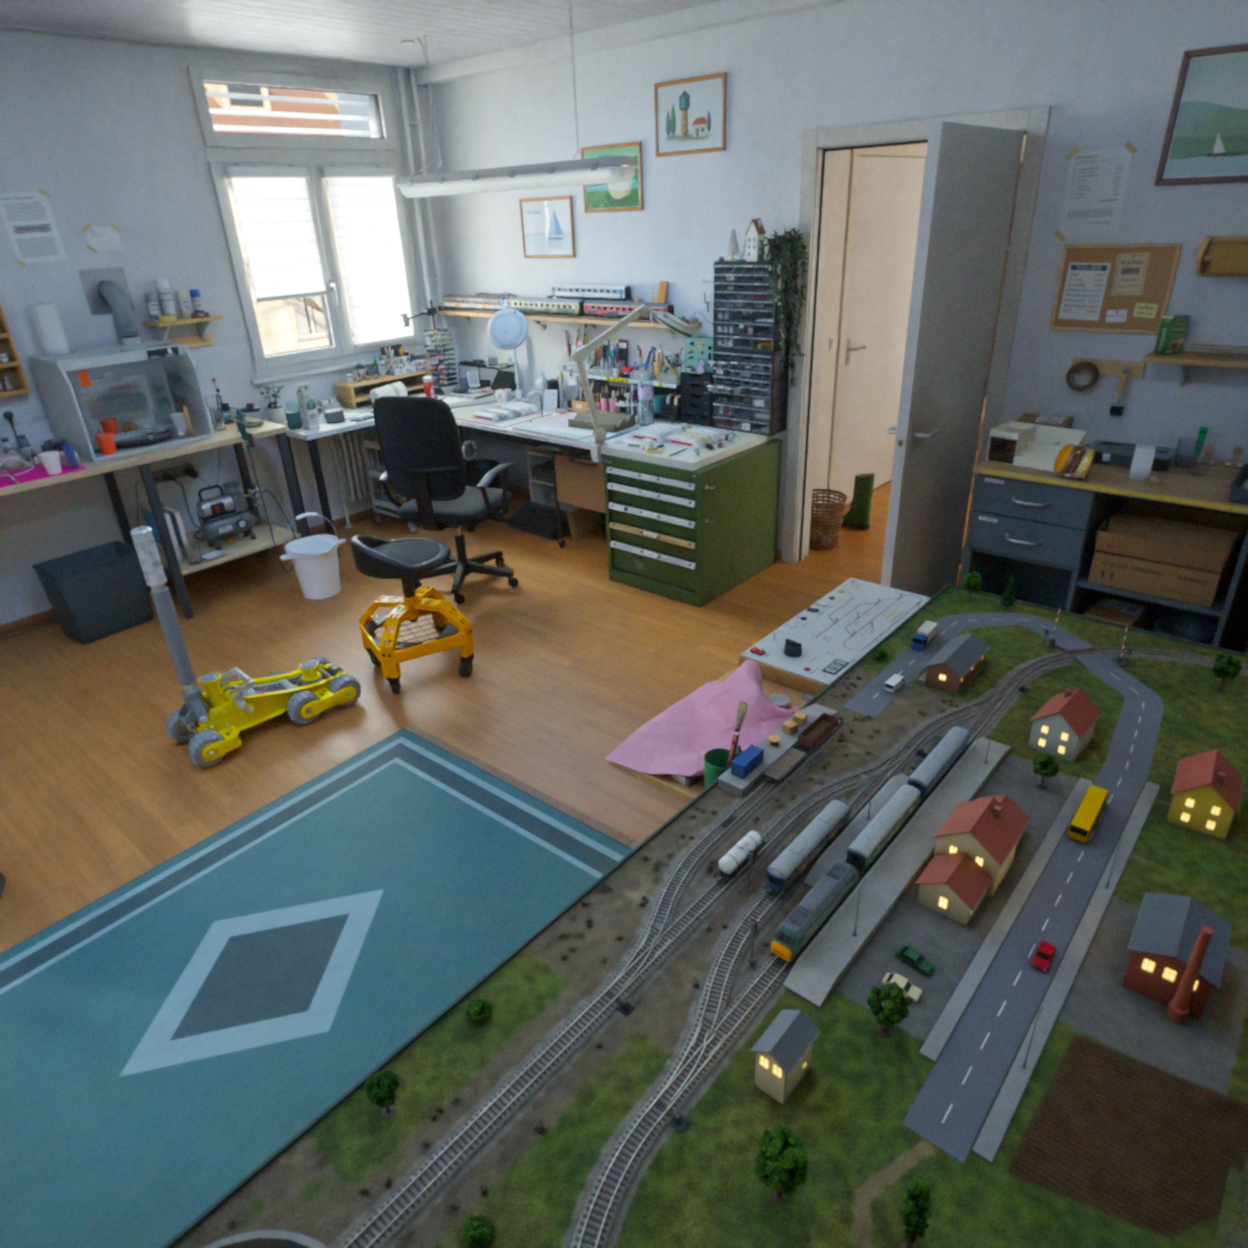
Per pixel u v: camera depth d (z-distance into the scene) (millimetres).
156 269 4352
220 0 3337
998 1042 1065
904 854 1353
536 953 1225
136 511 4586
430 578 4691
